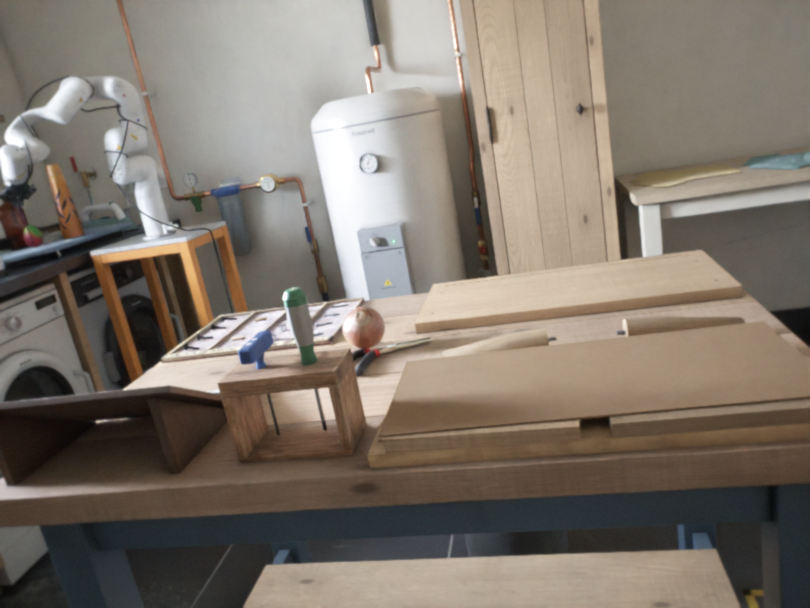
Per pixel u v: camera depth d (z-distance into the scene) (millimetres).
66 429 1054
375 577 1513
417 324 1268
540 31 2251
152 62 3022
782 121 2654
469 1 2261
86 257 2545
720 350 864
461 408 835
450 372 955
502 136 2377
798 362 792
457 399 863
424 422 816
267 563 2000
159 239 2511
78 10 3008
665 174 2592
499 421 783
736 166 2497
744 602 1537
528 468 758
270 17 2872
